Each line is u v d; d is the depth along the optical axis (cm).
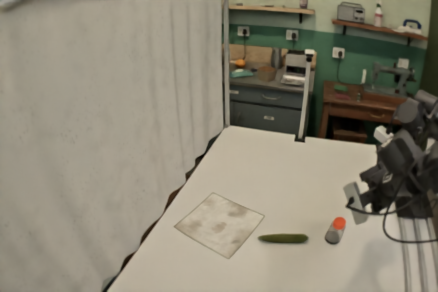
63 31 45.7
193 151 120.2
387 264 64.4
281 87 187.5
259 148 135.5
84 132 55.7
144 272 68.9
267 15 222.9
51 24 42.1
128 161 74.4
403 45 188.4
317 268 69.4
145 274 68.2
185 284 66.1
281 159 126.3
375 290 56.2
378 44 197.5
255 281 67.3
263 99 198.9
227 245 81.1
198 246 80.7
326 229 84.6
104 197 63.7
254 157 128.5
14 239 33.7
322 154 128.3
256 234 85.5
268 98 192.2
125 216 71.2
